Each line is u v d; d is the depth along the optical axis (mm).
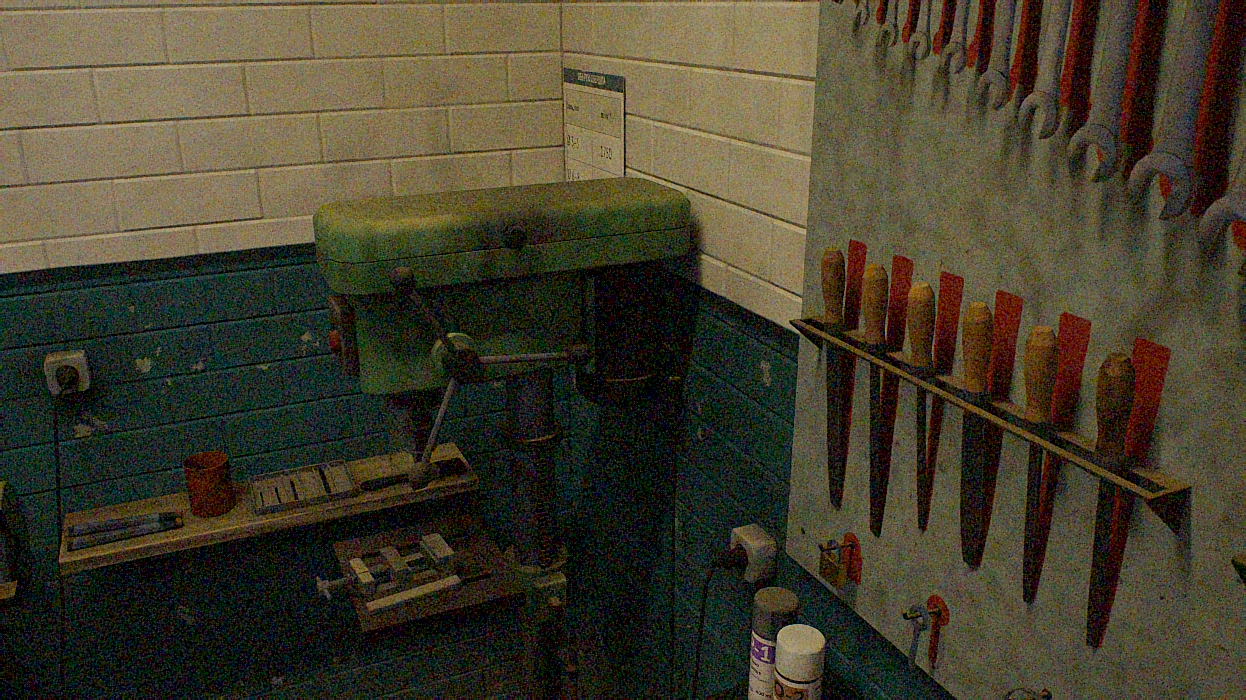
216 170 1835
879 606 1249
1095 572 898
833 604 1406
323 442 2094
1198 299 786
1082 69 854
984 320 948
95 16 1673
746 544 1526
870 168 1140
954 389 1065
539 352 1554
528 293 1512
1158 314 822
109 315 1832
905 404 1145
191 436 1968
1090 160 862
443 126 1988
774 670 1373
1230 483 783
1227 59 734
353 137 1921
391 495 1974
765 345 1480
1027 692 995
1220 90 743
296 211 1921
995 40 895
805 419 1344
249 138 1841
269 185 1883
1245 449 767
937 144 1034
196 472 1855
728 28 1439
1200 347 791
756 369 1509
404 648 2338
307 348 2013
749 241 1475
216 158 1828
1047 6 879
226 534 1852
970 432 1012
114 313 1835
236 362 1961
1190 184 734
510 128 2048
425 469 1418
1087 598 936
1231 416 774
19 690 1980
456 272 1416
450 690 2434
